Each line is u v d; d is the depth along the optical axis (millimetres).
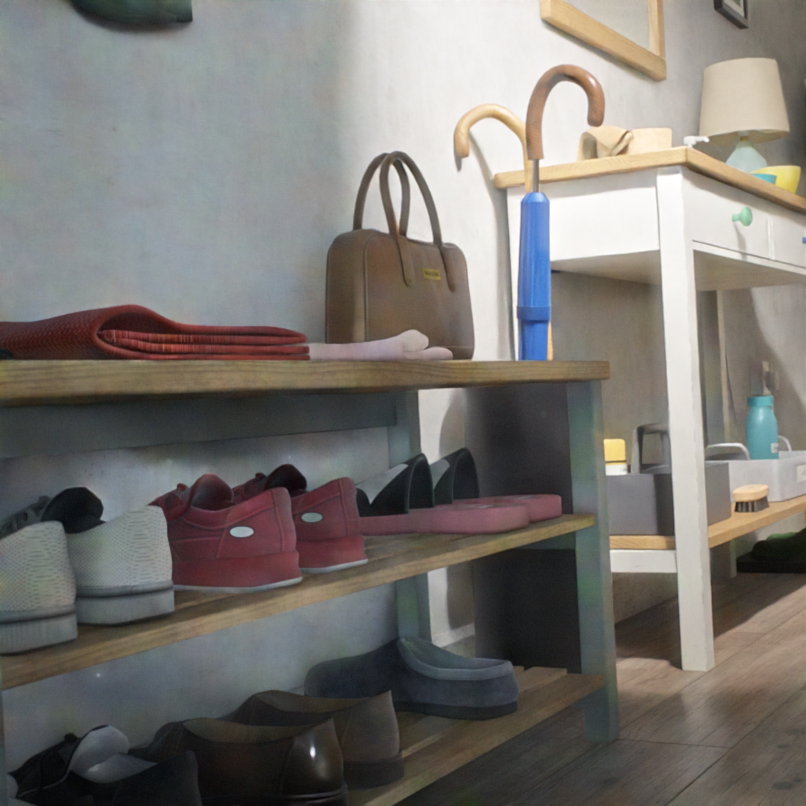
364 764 1271
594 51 2706
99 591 1012
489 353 2235
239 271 1649
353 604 1840
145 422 1417
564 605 1942
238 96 1663
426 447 2036
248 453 1648
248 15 1688
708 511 2352
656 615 2695
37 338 1030
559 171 2214
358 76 1912
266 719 1332
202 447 1572
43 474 1351
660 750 1688
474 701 1523
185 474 1543
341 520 1273
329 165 1835
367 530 1600
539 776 1601
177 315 1543
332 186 1840
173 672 1510
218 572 1167
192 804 1031
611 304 2726
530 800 1508
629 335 2808
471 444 2000
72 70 1412
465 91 2201
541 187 2257
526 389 1939
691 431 2136
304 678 1731
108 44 1462
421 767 1343
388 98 1982
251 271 1670
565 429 1946
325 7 1844
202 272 1586
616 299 2752
